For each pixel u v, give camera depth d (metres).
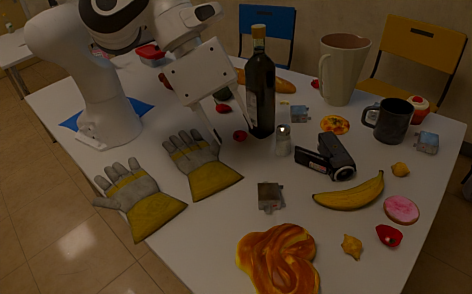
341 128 0.711
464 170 1.458
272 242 0.449
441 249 1.130
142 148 0.765
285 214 0.543
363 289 0.412
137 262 1.277
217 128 0.800
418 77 1.535
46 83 3.246
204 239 0.519
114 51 0.518
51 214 1.566
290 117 0.795
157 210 0.564
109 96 0.710
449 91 1.442
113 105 0.728
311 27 1.871
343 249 0.461
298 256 0.430
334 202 0.519
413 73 1.545
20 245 1.406
